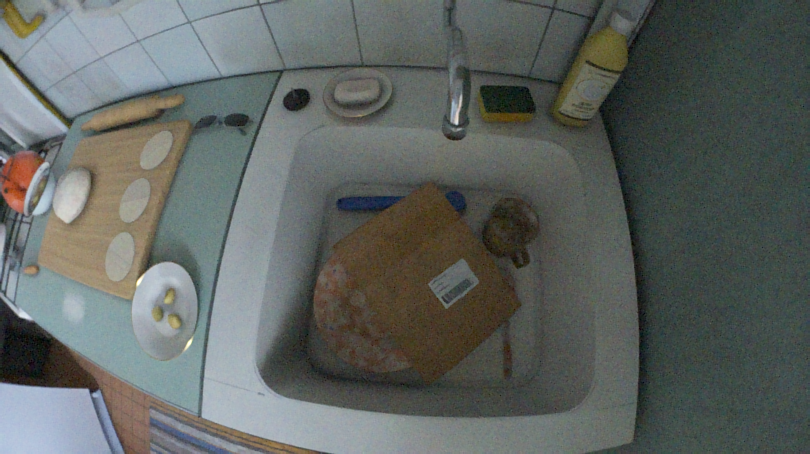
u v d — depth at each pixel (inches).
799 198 4.37
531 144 17.90
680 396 9.57
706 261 9.68
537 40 16.20
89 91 19.10
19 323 33.96
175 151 17.38
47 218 17.27
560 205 18.84
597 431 11.57
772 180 5.75
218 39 16.98
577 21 14.12
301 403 12.80
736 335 7.11
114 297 14.63
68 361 41.81
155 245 15.83
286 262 17.25
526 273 21.15
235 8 14.75
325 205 23.14
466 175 21.73
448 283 19.25
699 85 9.38
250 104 19.32
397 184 23.62
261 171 17.25
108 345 13.48
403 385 18.38
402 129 18.00
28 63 12.08
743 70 6.28
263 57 19.06
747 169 7.12
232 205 16.64
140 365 13.17
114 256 14.69
